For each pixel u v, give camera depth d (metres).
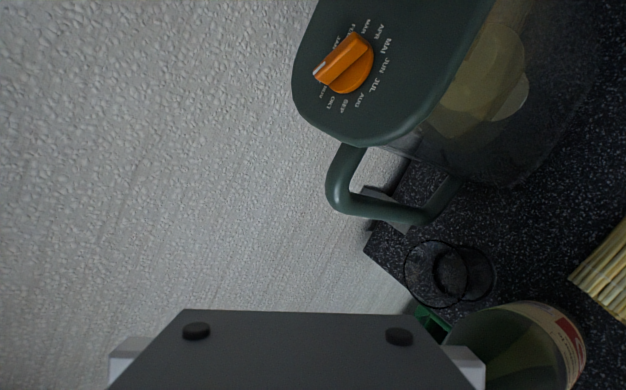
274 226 0.371
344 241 0.464
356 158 0.229
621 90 0.305
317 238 0.425
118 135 0.239
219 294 0.369
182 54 0.240
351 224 0.455
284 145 0.329
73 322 0.283
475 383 0.098
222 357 0.067
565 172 0.324
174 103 0.252
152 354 0.067
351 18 0.209
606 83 0.313
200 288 0.349
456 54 0.158
